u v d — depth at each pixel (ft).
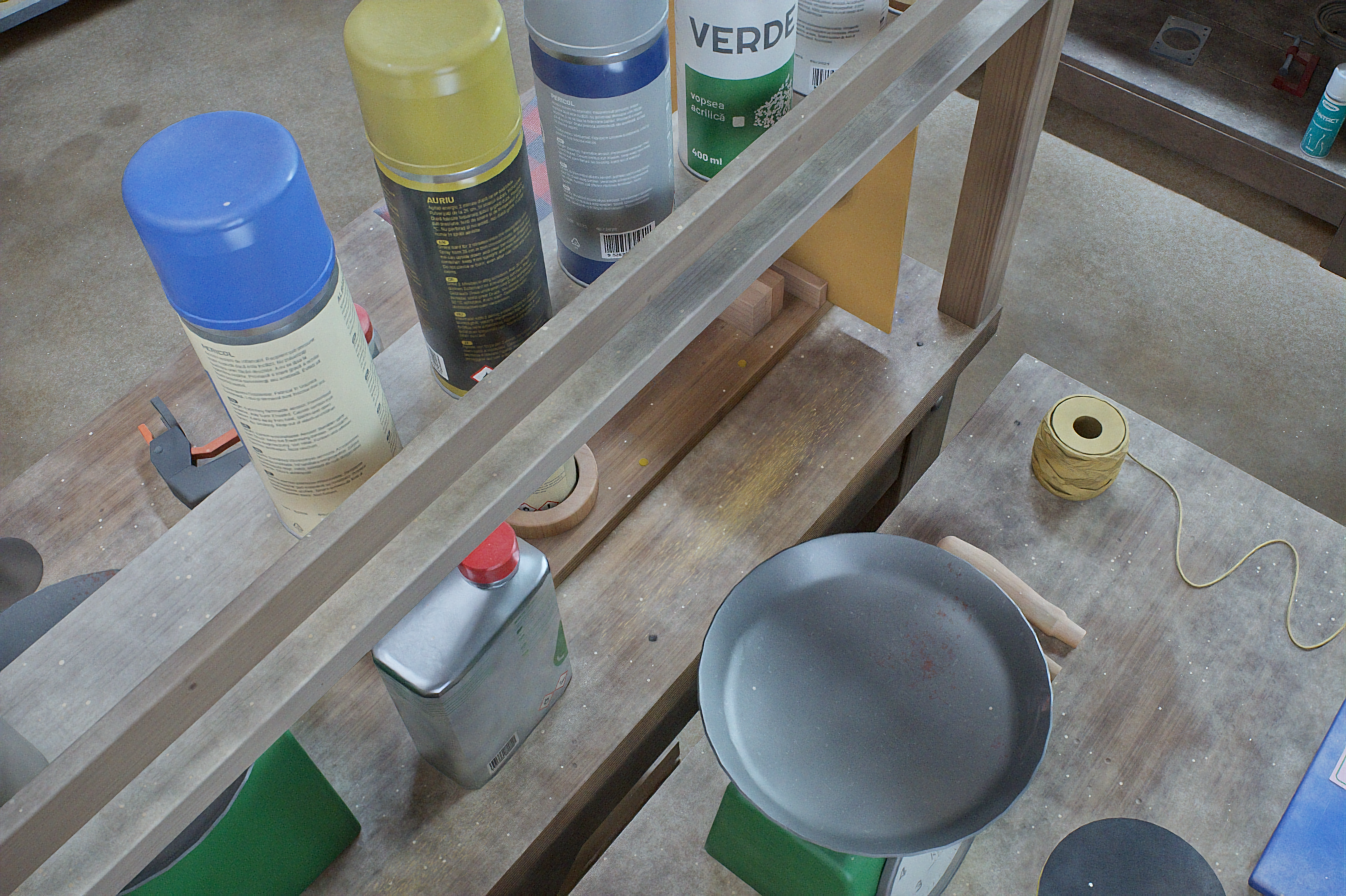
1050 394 3.619
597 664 3.042
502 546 2.506
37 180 8.295
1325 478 6.648
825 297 3.618
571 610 3.131
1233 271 7.548
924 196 7.983
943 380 3.574
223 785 1.699
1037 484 3.437
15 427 7.059
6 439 7.010
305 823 2.624
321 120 8.567
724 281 2.160
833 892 2.436
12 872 1.430
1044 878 2.628
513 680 2.696
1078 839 2.675
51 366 7.321
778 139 2.052
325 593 1.662
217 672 1.558
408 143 1.582
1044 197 7.956
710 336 3.569
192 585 1.829
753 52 2.064
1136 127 7.782
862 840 2.214
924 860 2.626
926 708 2.410
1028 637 2.374
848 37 2.319
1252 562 3.276
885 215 3.214
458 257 1.741
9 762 1.517
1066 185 8.018
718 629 2.407
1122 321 7.330
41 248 7.909
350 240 3.916
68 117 8.676
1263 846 2.835
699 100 2.166
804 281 3.577
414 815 2.829
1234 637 3.149
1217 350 7.186
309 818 2.627
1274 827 2.860
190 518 1.898
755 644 2.467
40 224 8.041
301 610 1.637
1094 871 2.634
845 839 2.204
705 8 2.008
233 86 8.818
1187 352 7.182
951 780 2.308
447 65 1.498
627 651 3.061
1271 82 7.583
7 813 1.409
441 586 2.556
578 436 2.010
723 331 3.579
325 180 8.206
